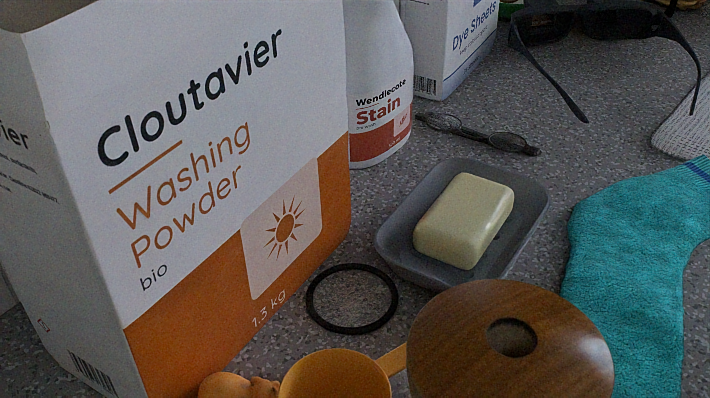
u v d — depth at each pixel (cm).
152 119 27.8
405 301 43.1
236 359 40.0
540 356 23.4
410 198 47.4
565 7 65.7
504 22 72.7
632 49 67.4
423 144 56.1
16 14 31.2
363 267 45.0
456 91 62.2
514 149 53.4
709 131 56.3
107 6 24.8
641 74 63.6
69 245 28.4
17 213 29.6
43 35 23.0
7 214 30.3
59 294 32.5
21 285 35.2
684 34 69.5
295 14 33.7
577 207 48.6
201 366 37.3
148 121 27.7
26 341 41.5
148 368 33.3
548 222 48.4
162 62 27.3
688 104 59.5
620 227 46.5
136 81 26.5
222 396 35.5
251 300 39.4
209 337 36.9
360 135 51.1
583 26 67.1
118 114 26.3
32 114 23.9
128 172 27.7
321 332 41.4
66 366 39.1
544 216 48.9
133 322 31.2
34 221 29.0
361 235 47.9
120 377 34.6
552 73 64.2
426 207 48.7
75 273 29.8
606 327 39.8
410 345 24.9
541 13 65.2
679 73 63.6
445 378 23.4
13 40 22.8
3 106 24.6
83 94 24.7
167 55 27.4
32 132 24.5
